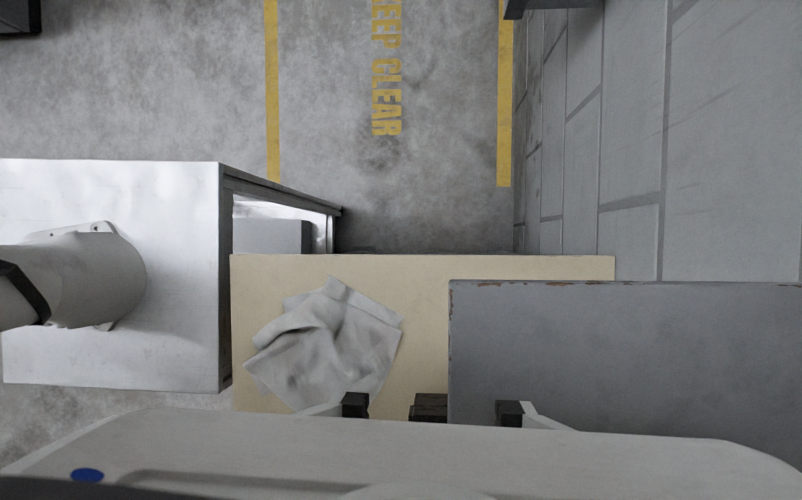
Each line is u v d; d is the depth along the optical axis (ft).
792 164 1.048
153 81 5.196
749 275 1.191
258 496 0.319
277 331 2.074
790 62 1.056
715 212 1.339
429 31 4.926
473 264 2.120
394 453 0.371
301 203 3.597
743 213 1.216
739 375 0.731
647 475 0.348
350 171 5.091
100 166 2.284
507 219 4.993
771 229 1.113
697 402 0.739
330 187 5.120
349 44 5.000
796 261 1.035
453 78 4.939
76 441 0.351
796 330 0.720
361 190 5.095
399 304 2.159
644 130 1.803
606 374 0.747
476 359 0.762
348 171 5.092
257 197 2.909
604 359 0.745
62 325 2.042
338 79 5.034
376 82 5.003
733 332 0.727
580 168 2.613
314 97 5.068
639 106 1.849
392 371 2.183
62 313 1.914
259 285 2.206
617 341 0.742
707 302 0.727
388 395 2.193
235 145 5.172
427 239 5.074
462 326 0.760
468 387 0.766
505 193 4.976
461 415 0.770
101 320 2.199
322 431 0.408
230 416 0.435
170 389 2.333
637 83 1.868
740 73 1.231
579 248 2.628
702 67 1.410
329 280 2.137
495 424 0.588
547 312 0.748
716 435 0.740
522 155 4.457
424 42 4.938
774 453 0.734
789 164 1.057
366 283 2.165
